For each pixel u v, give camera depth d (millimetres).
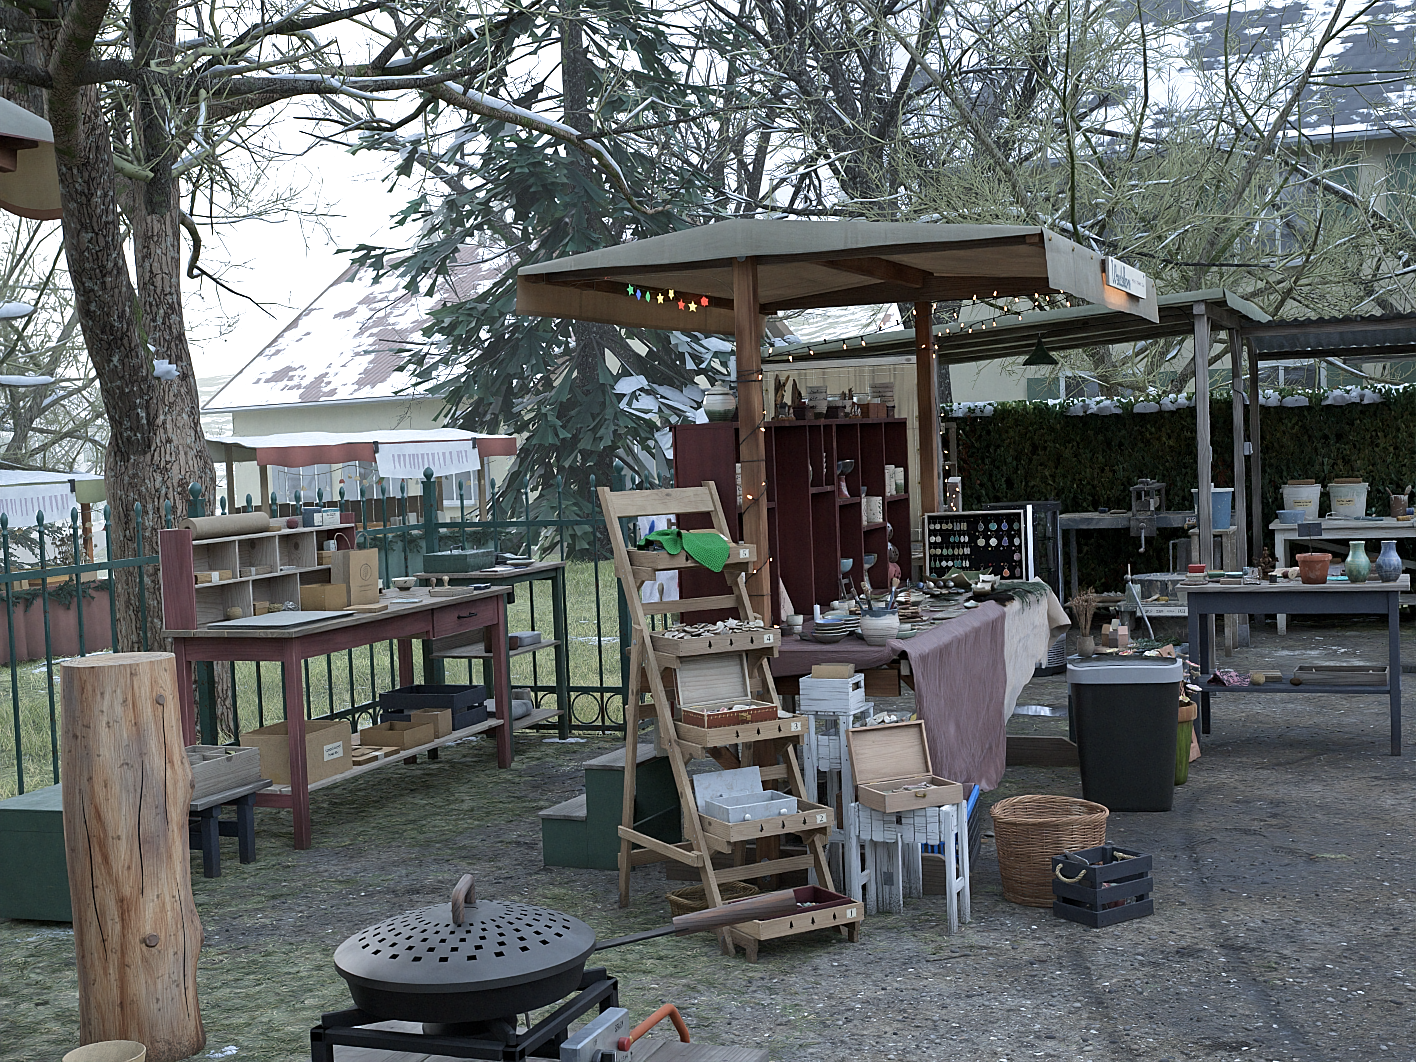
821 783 7133
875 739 5645
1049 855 5670
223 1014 4958
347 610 7465
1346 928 5343
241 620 7173
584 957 2260
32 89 9882
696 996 4954
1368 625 12618
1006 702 7191
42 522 6878
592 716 9936
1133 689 6958
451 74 7708
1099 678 6973
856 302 8199
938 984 4971
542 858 6660
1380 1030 4460
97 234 8713
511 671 11666
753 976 5095
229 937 5753
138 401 9107
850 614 6638
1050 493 13692
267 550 7583
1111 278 6542
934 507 8164
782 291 7877
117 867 4507
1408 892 5708
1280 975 4926
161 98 7713
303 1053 4603
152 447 9166
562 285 6409
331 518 8042
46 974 5424
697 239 5927
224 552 7325
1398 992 4742
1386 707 9208
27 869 5956
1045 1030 4561
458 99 11316
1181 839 6543
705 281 7129
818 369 11671
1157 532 13425
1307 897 5699
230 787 6679
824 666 5782
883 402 8068
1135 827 6763
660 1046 2446
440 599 7966
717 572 6110
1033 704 9777
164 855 4567
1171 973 4983
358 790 8090
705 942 5474
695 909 5653
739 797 5518
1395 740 7932
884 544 7811
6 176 3065
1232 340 11423
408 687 8570
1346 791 7242
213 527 7198
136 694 4529
